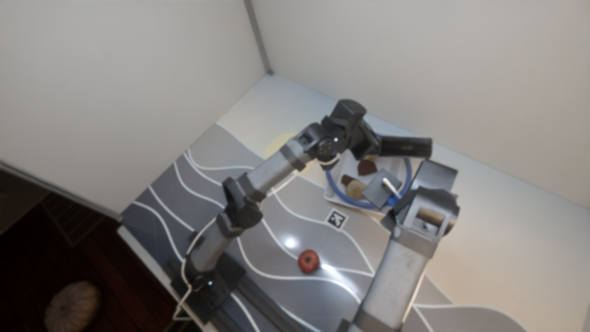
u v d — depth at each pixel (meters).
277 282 0.848
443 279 0.781
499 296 0.740
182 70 0.990
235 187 0.590
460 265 0.793
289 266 0.867
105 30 0.745
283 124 1.179
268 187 0.599
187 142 1.174
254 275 0.870
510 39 0.612
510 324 0.705
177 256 0.943
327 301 0.799
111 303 1.798
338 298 0.798
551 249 0.778
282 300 0.819
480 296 0.746
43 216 2.260
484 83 0.726
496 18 0.598
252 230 0.950
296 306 0.805
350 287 0.808
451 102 0.836
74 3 0.667
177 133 1.108
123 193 1.039
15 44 0.620
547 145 0.747
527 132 0.754
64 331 1.613
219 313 0.791
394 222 0.553
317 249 0.881
